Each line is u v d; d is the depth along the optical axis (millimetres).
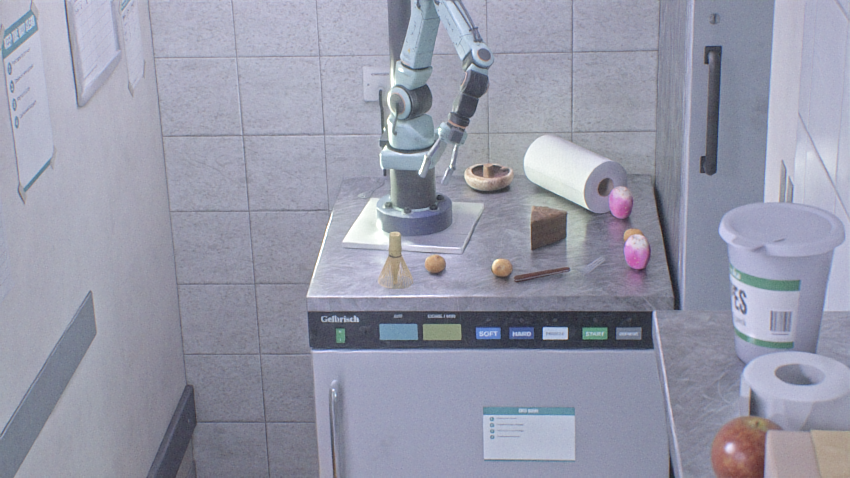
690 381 1475
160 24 3862
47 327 3047
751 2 3012
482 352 3325
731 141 3116
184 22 3855
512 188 3831
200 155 3981
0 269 2779
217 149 3971
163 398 3975
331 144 3945
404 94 3462
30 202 2950
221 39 3864
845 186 1783
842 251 1802
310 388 4204
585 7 3772
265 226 4040
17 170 2879
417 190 3535
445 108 3889
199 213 4039
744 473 1261
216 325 4154
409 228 3531
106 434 3456
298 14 3827
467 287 3315
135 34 3716
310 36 3846
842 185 1800
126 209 3627
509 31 3806
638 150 3894
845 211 1783
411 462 3435
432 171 3545
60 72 3140
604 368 3318
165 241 4001
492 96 3869
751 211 1500
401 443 3419
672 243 3431
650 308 3256
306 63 3871
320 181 3984
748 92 3077
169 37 3872
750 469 1259
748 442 1262
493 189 3797
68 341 3157
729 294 3236
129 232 3652
